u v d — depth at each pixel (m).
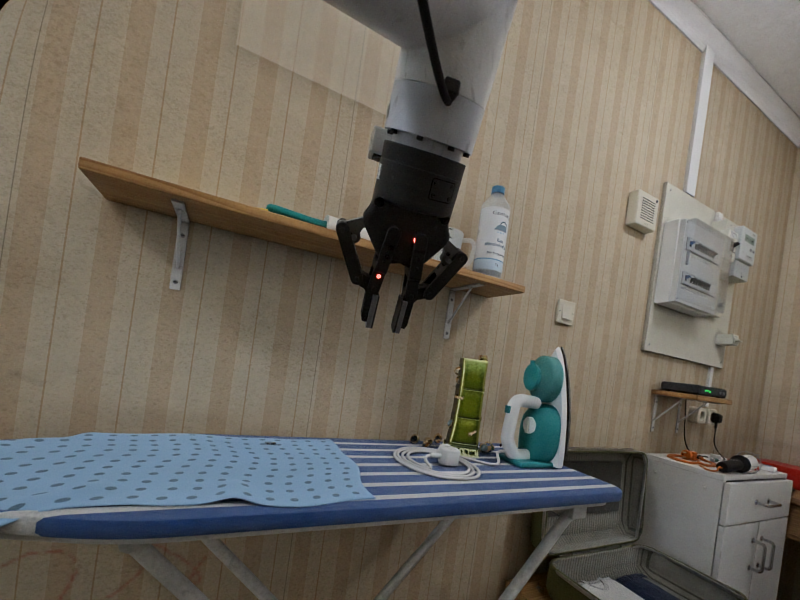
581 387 1.278
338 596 0.921
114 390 0.691
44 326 0.641
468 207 1.022
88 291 0.665
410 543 1.006
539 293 1.161
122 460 0.524
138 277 0.697
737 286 1.731
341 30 0.836
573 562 1.157
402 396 0.967
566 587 1.020
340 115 0.848
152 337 0.713
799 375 1.816
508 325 1.112
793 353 1.845
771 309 1.906
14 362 0.627
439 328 1.004
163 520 0.385
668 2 1.335
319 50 0.818
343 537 0.917
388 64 0.891
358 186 0.878
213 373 0.764
